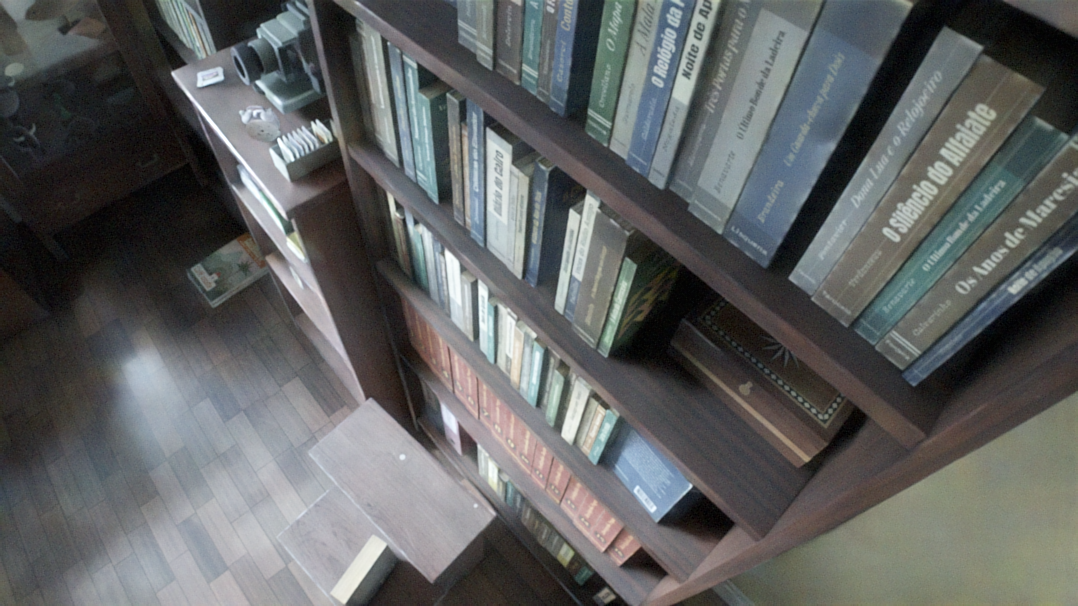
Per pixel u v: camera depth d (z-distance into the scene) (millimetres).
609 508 877
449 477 1247
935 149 284
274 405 1836
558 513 1195
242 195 1401
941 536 818
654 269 597
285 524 1619
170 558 1528
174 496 1634
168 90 2385
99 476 1645
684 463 618
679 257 445
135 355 1901
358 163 928
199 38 1471
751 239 416
